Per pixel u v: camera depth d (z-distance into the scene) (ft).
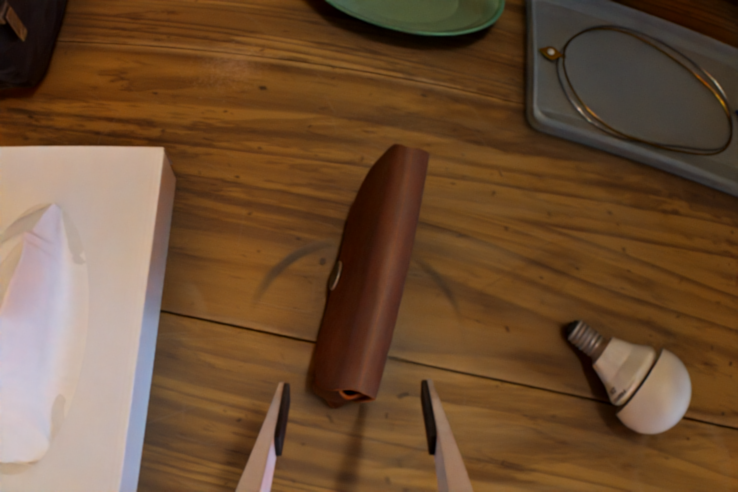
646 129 0.896
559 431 0.855
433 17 1.035
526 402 0.881
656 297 0.843
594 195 0.908
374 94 1.050
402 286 0.753
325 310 1.000
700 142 0.857
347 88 1.066
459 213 0.971
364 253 0.814
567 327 0.861
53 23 1.188
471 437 0.896
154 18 1.198
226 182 1.087
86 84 1.202
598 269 0.884
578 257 0.899
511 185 0.954
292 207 1.049
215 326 1.041
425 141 1.010
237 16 1.152
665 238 0.854
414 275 0.973
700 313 0.811
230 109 1.114
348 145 1.045
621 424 0.824
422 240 0.980
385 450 0.930
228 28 1.151
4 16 0.972
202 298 1.057
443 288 0.954
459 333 0.934
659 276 0.847
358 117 1.050
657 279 0.848
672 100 0.887
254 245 1.052
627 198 0.888
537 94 0.968
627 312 0.856
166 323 1.063
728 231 0.814
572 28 0.969
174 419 1.027
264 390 1.000
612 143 0.912
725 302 0.797
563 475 0.839
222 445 0.998
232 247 1.061
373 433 0.940
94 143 1.169
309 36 1.105
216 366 1.027
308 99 1.080
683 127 0.872
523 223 0.937
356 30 1.084
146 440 1.031
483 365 0.913
